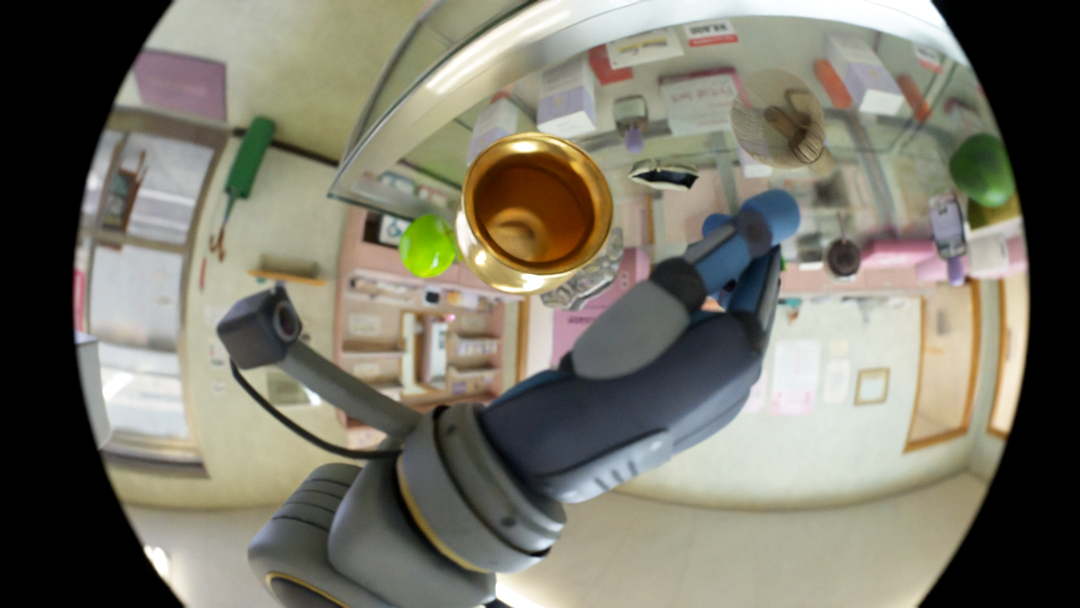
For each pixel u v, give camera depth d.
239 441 0.742
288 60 0.496
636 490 1.794
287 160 1.088
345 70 0.711
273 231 1.084
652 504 1.649
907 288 0.612
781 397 1.338
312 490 0.064
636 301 0.069
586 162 0.179
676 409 0.058
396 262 1.512
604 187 0.181
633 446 0.059
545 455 0.061
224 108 0.479
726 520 1.251
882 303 0.847
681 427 0.061
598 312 0.498
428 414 0.076
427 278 1.714
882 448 0.716
